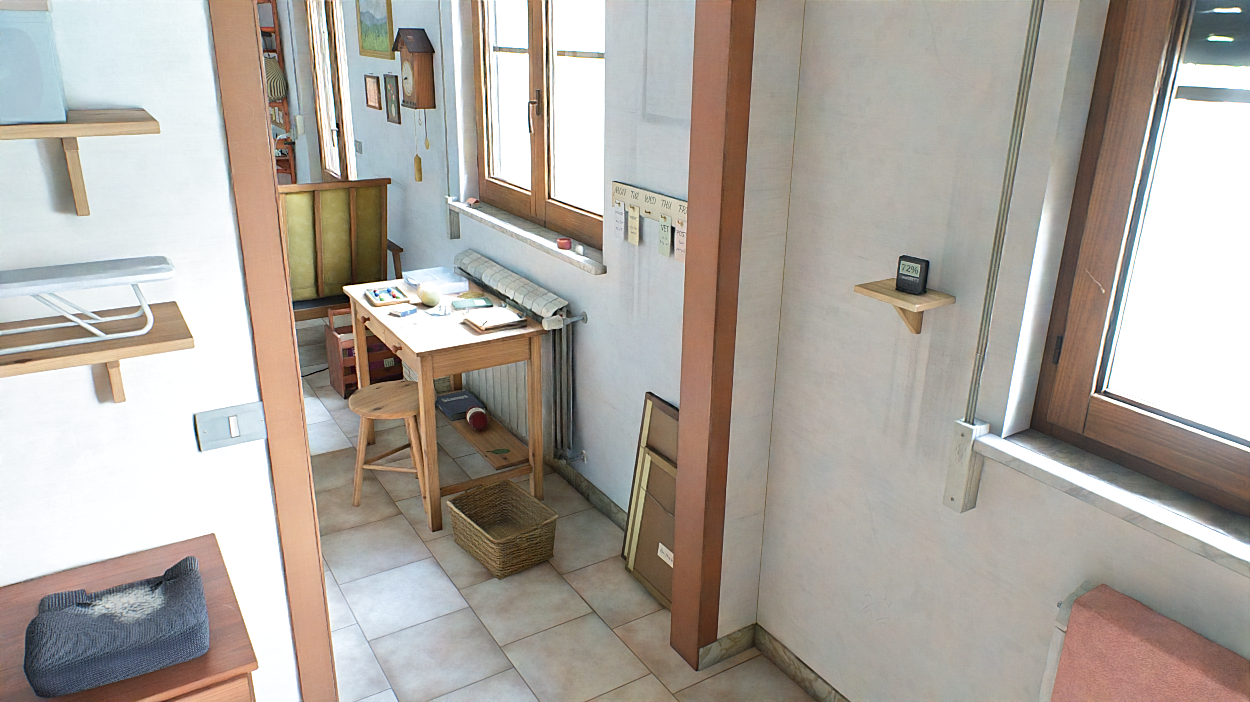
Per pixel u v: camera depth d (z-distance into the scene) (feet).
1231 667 4.567
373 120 16.446
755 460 7.878
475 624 8.868
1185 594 4.956
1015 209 5.458
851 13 6.305
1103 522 5.306
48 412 4.713
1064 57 5.034
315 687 6.080
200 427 5.147
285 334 5.253
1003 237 5.426
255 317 5.129
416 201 15.123
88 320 4.484
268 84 21.617
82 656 3.992
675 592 8.342
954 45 5.632
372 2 15.223
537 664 8.325
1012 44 5.292
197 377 5.074
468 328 10.360
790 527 7.879
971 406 5.834
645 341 9.466
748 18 6.397
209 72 4.653
